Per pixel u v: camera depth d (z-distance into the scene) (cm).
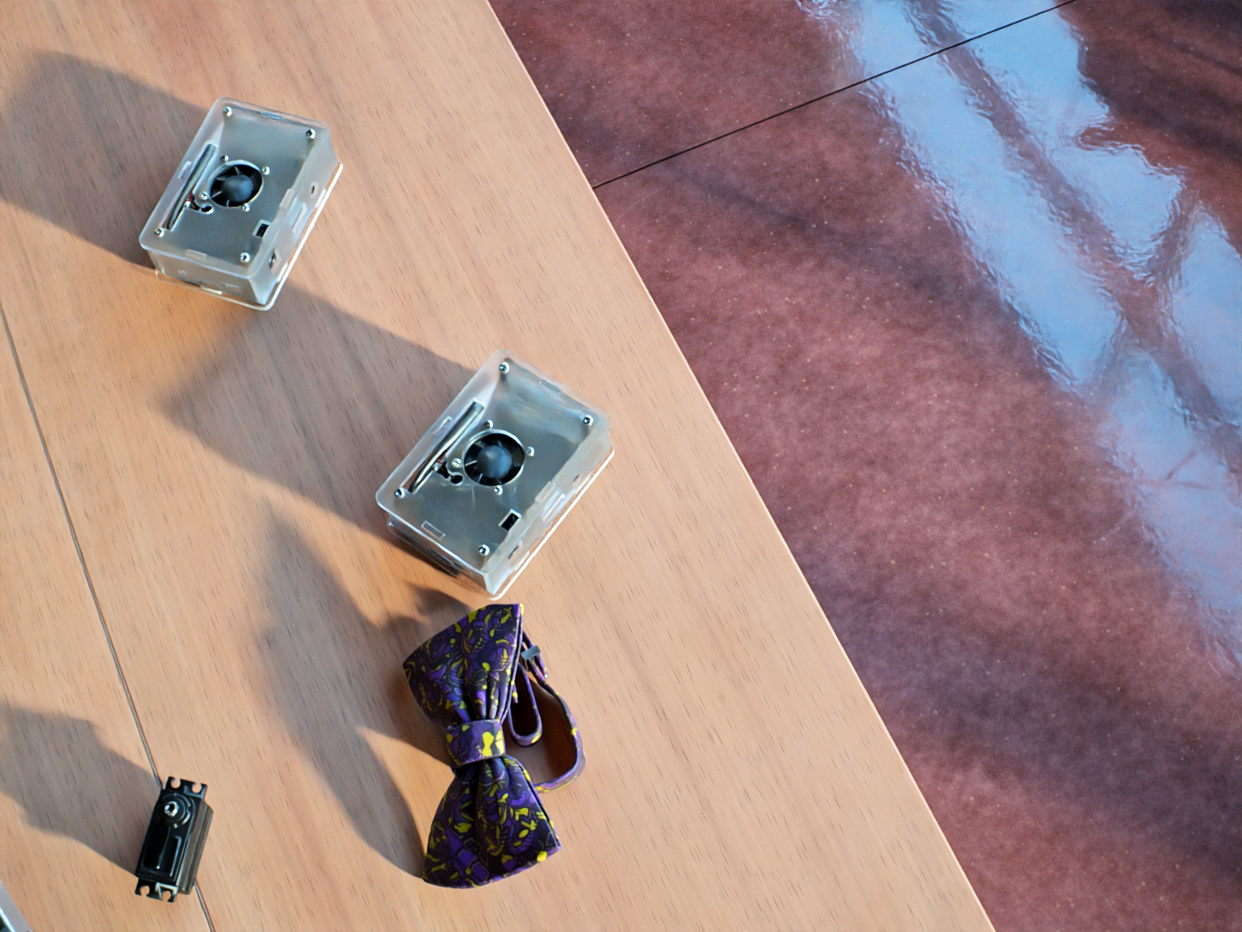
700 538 80.1
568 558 79.9
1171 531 193.9
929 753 183.9
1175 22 225.8
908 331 206.5
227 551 80.7
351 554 80.4
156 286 87.3
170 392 84.5
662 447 82.2
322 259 87.6
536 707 75.3
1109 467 197.7
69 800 75.6
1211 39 224.4
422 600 79.3
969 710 185.8
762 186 216.4
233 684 77.8
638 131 220.8
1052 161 216.5
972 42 225.2
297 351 85.3
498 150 90.1
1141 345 204.5
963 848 179.2
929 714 185.8
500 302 86.0
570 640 78.1
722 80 223.9
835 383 203.8
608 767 75.5
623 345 84.7
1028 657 188.1
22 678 78.3
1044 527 194.8
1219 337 204.6
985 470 198.2
